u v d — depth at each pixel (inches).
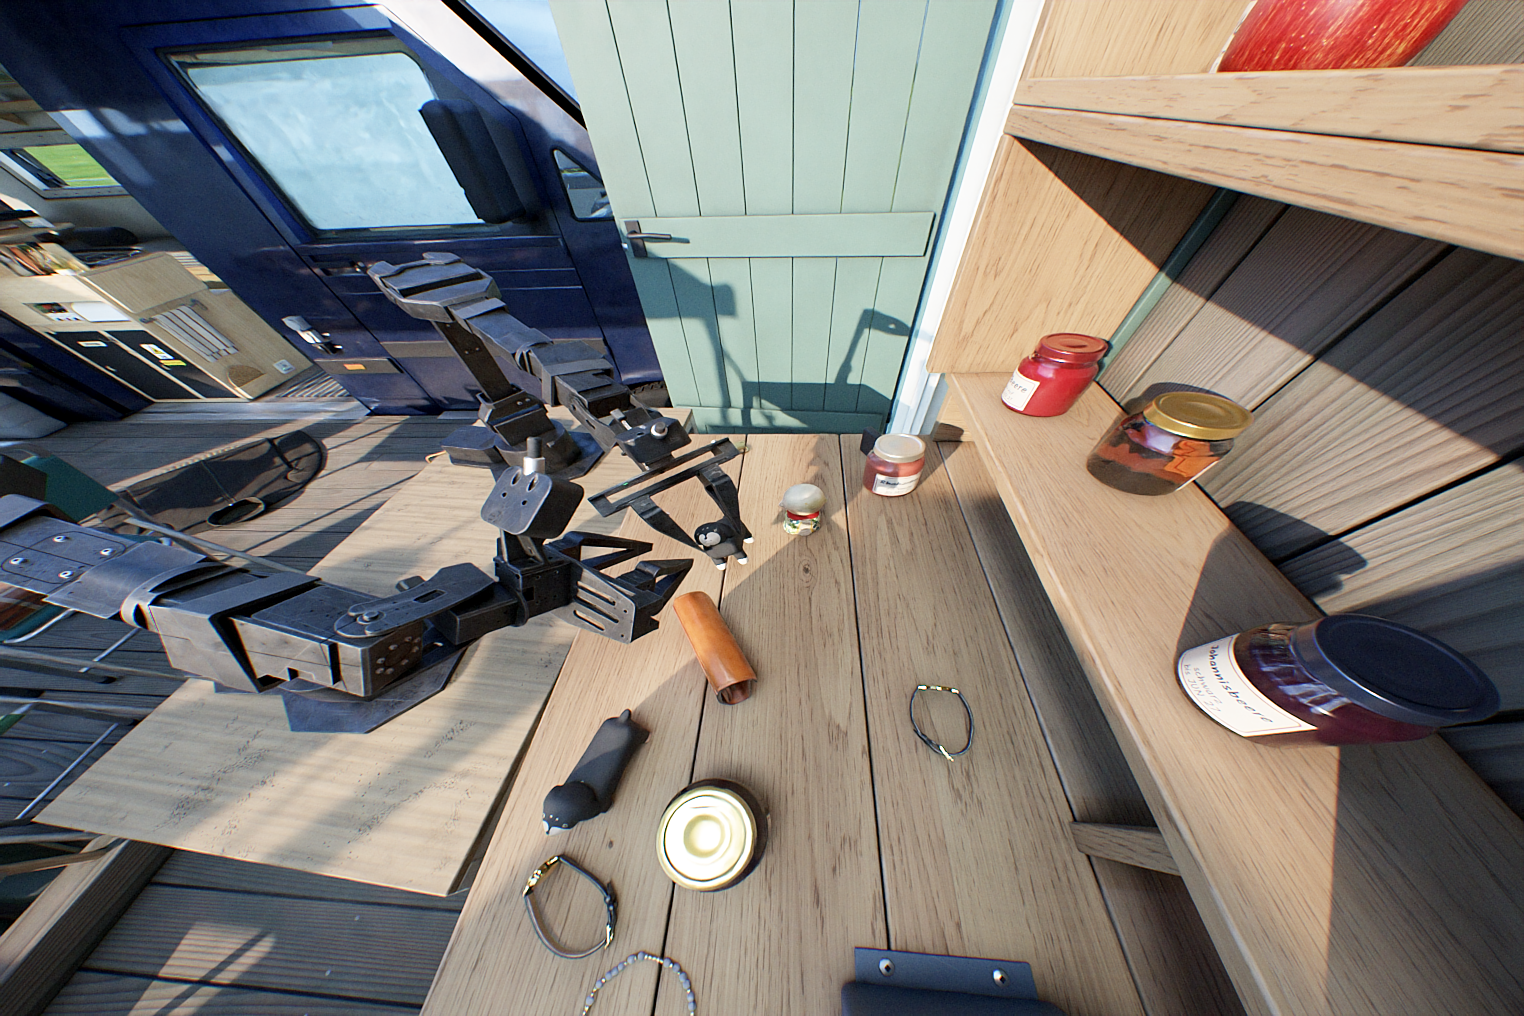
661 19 35.63
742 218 46.93
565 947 12.08
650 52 37.38
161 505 76.16
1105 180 15.87
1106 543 14.68
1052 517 15.64
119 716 49.79
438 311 19.06
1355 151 5.52
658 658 18.13
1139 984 11.14
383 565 27.48
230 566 9.43
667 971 11.66
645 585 12.20
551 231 63.15
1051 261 18.35
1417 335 11.21
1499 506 9.84
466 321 18.59
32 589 8.46
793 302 54.96
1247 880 8.52
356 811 17.88
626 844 13.68
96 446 92.35
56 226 83.24
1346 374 12.64
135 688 52.19
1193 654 11.01
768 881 12.89
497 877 13.24
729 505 17.09
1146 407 14.82
